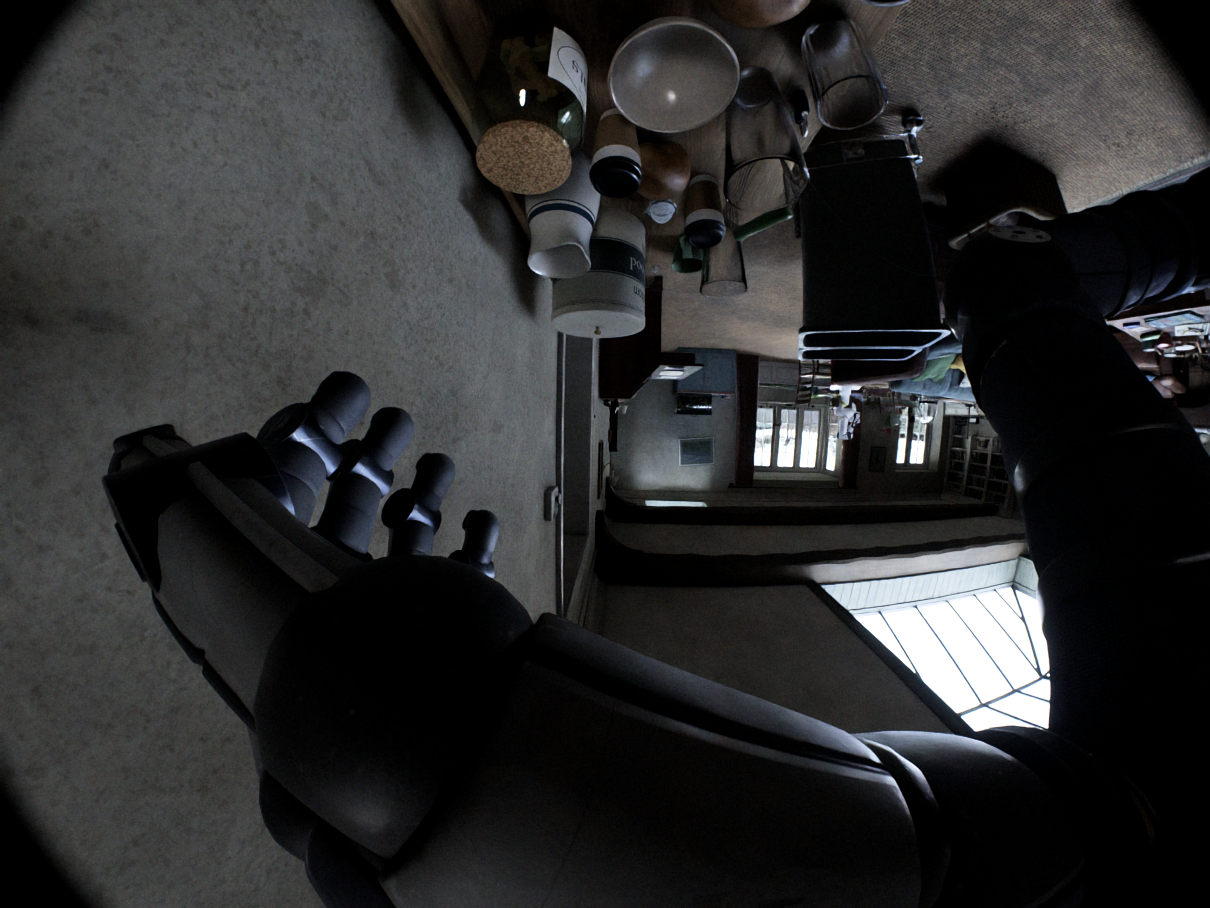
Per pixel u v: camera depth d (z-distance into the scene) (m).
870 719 1.096
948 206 0.890
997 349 0.094
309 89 0.111
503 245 0.477
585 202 0.371
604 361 2.514
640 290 0.564
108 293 0.051
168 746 0.056
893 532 3.573
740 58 0.208
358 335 0.210
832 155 0.818
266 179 0.110
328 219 0.162
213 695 0.088
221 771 0.075
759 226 0.350
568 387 1.951
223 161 0.083
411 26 0.144
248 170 0.098
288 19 0.073
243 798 0.079
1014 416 0.081
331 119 0.136
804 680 1.455
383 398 0.245
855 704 1.212
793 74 0.212
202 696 0.082
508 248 0.500
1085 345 0.054
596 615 2.141
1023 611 1.930
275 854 0.078
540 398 0.771
